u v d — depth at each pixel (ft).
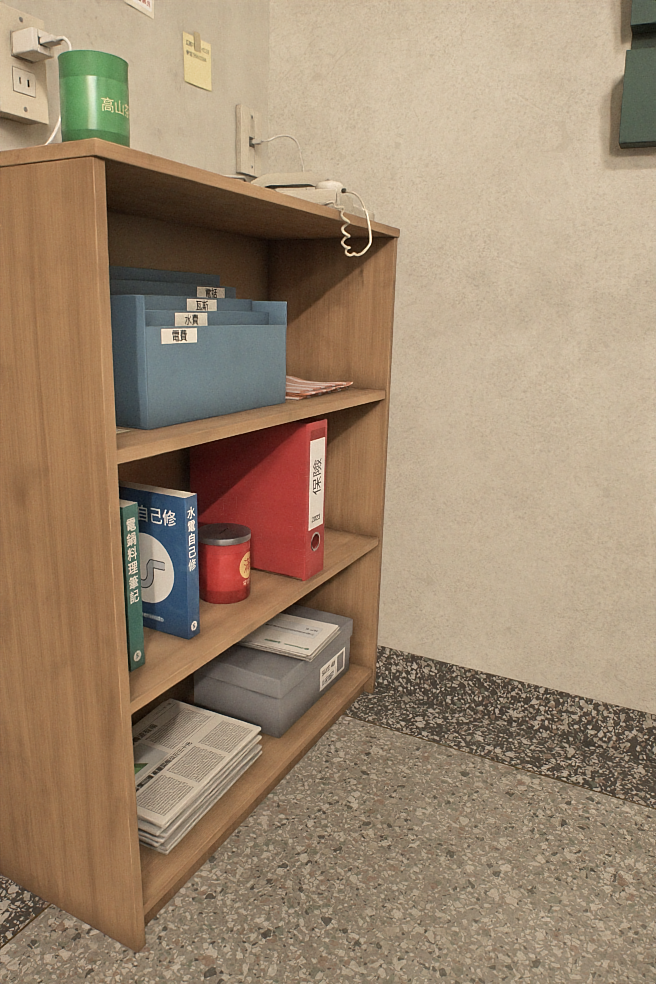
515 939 3.017
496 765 4.225
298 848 3.523
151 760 3.589
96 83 2.248
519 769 4.191
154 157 2.320
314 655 4.278
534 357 4.097
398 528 4.752
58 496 2.501
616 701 4.304
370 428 4.555
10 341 2.448
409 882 3.324
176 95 3.765
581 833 3.667
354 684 4.735
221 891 3.240
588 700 4.382
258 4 4.277
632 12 3.372
